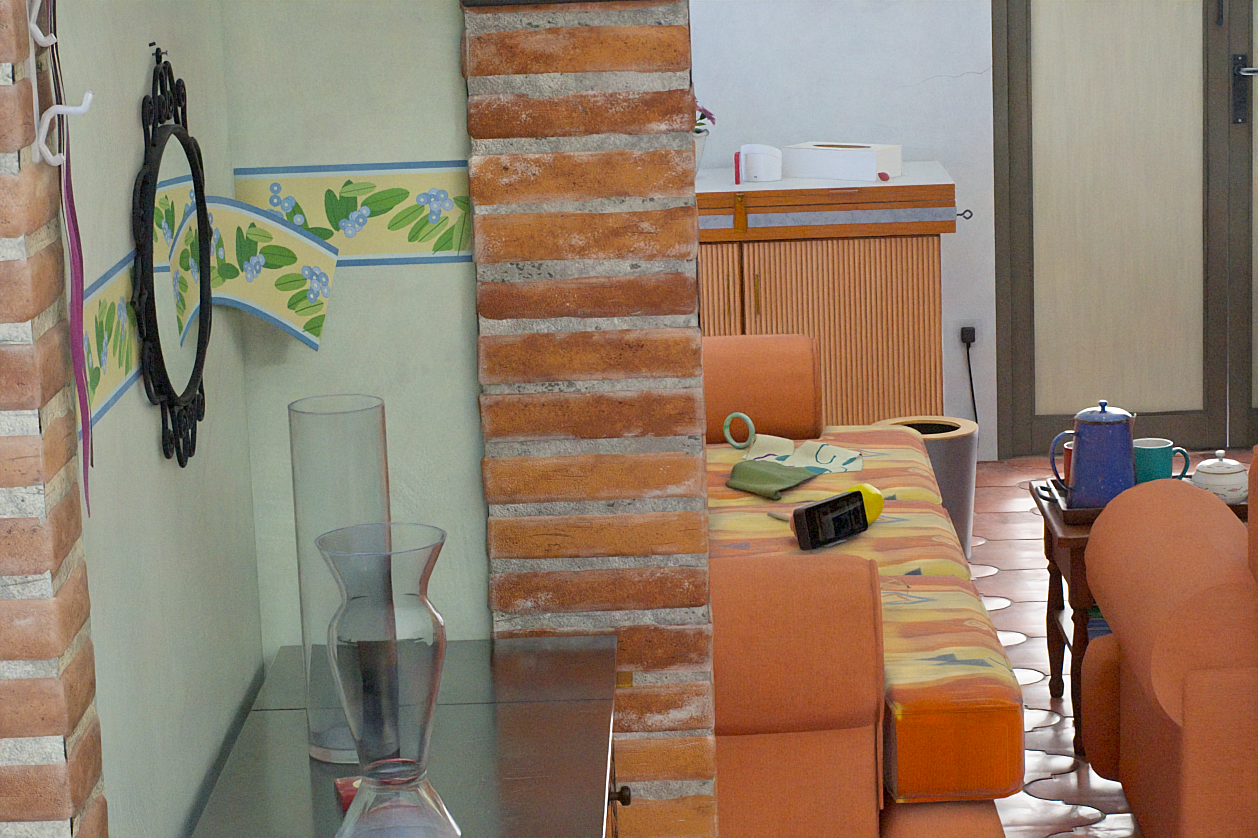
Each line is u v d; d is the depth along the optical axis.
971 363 7.856
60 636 2.675
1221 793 4.426
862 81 7.714
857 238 7.297
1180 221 7.820
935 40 7.691
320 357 3.838
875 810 4.342
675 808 3.918
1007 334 7.844
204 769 3.428
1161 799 4.629
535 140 3.751
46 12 2.694
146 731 3.079
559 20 3.722
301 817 3.191
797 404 6.048
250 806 3.233
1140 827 4.897
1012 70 7.733
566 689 3.620
